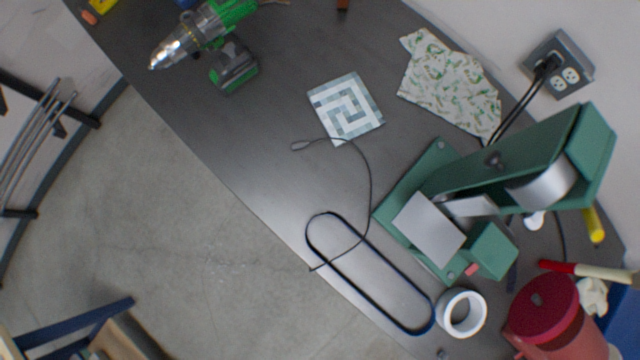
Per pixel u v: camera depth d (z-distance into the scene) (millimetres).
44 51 901
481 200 301
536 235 582
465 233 446
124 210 1447
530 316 416
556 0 354
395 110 617
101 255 1415
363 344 1365
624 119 389
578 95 464
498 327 556
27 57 836
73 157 1487
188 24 400
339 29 642
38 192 1385
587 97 445
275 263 1417
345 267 577
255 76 627
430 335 557
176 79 628
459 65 616
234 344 1364
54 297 1376
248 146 607
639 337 502
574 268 452
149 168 1476
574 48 382
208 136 610
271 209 591
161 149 1489
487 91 602
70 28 945
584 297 524
